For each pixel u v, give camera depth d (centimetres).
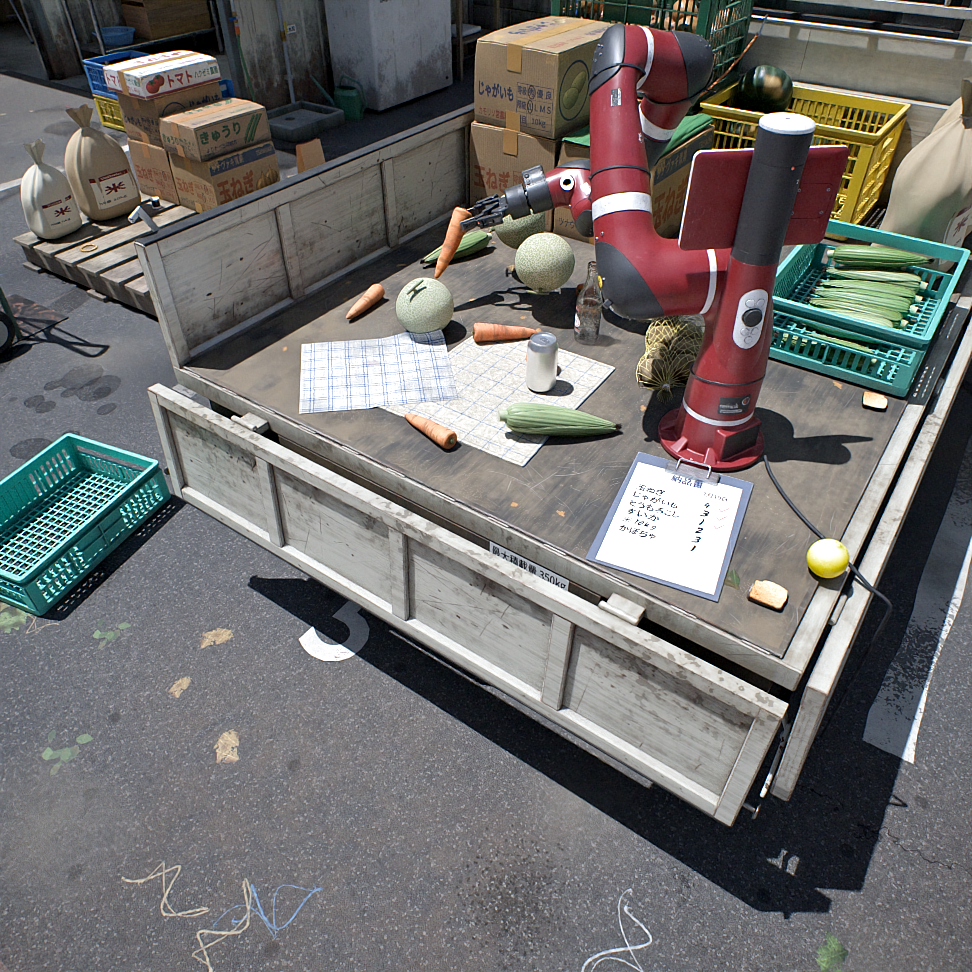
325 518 160.2
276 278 192.1
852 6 225.4
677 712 126.2
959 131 185.9
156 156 368.4
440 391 167.9
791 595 125.1
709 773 129.1
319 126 507.3
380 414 162.4
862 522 139.1
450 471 148.4
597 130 135.5
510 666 147.6
